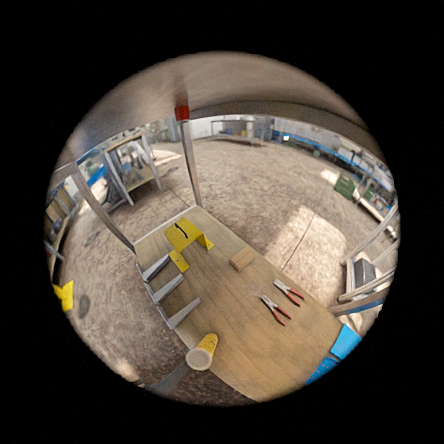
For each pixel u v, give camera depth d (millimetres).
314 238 925
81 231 1137
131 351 370
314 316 326
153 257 556
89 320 407
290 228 1017
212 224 689
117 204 1434
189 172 639
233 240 611
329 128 108
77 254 847
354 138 79
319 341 241
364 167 2038
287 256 837
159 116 271
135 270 794
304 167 2167
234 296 432
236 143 3623
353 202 1343
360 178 2652
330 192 1487
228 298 428
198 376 330
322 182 1714
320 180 1765
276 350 268
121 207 1401
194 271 509
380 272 497
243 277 483
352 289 441
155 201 1397
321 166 2453
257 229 1027
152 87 54
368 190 998
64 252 838
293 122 3327
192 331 341
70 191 1848
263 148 3145
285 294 416
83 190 258
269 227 1036
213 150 2931
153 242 619
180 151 3233
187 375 328
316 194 1413
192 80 64
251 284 460
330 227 997
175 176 1857
